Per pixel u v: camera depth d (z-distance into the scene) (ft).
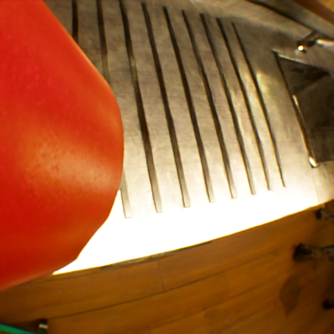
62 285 3.587
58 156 0.227
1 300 3.119
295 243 5.810
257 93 1.929
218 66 1.804
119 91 1.429
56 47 0.223
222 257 4.866
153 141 1.441
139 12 1.646
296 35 2.566
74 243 0.317
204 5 1.971
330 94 2.799
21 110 0.173
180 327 4.167
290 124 2.019
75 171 0.260
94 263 1.154
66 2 1.424
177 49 1.680
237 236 5.127
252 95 1.895
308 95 3.093
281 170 1.815
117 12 1.568
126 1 1.627
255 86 1.934
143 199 1.336
